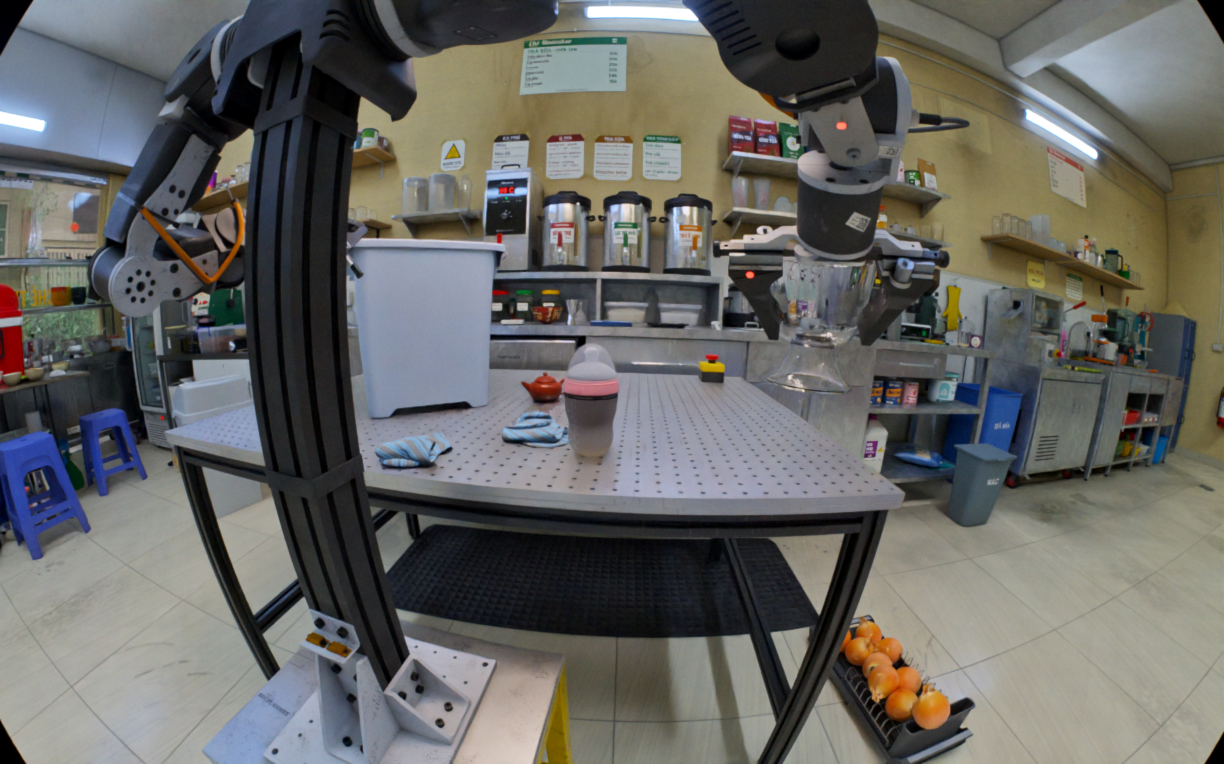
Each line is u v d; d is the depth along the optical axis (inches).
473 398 30.83
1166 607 19.74
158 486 54.41
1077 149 66.24
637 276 69.77
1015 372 68.09
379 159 75.71
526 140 76.62
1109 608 25.94
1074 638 24.78
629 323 57.65
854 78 5.57
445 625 39.51
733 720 28.39
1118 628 22.20
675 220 69.11
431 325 27.69
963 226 75.96
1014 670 24.88
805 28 4.20
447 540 57.15
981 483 53.51
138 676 17.42
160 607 27.30
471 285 28.82
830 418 59.00
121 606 23.91
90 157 45.93
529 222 69.37
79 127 38.33
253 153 7.78
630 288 81.72
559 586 48.62
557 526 17.77
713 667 35.24
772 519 17.06
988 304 76.79
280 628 32.47
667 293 81.69
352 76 7.46
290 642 31.03
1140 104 43.16
